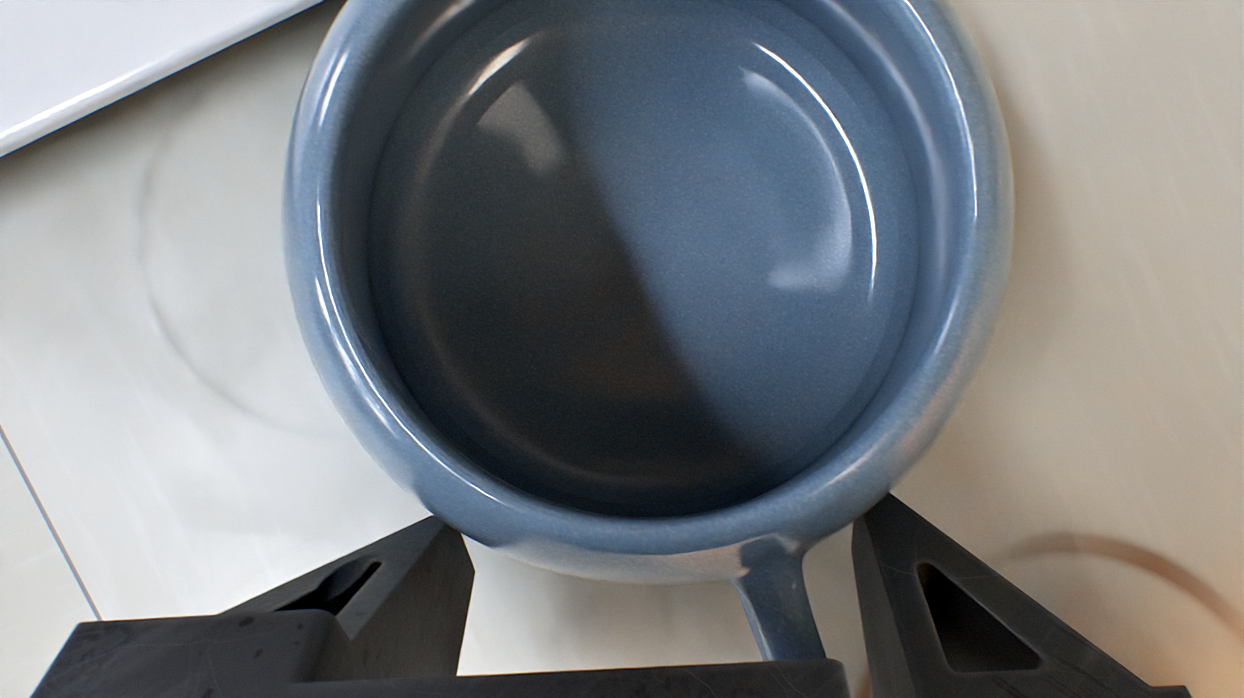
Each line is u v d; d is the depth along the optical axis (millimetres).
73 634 91
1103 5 174
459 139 167
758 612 112
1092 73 175
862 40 129
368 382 100
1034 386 178
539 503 102
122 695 84
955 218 104
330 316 100
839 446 120
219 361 175
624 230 168
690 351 170
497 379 170
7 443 175
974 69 100
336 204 101
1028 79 175
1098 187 176
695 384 170
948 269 105
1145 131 176
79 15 153
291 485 176
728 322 169
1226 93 176
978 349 104
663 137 168
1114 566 180
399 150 162
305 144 100
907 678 104
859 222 168
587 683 79
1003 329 177
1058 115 175
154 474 175
